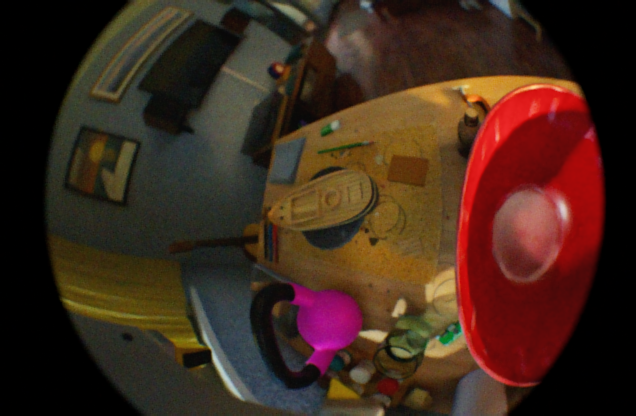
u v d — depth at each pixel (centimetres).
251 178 129.9
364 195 25.4
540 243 9.4
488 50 50.4
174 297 37.6
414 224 24.9
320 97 126.8
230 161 115.3
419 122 26.7
